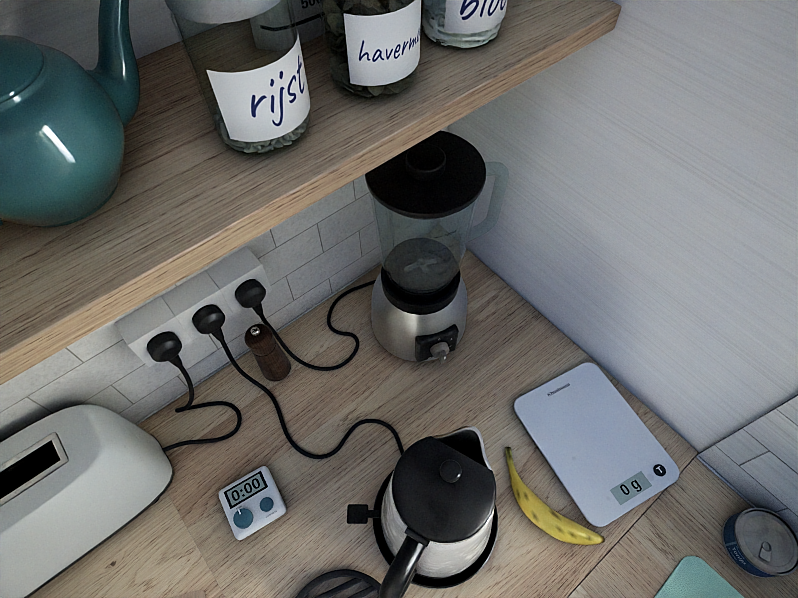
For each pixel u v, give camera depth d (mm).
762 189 516
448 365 902
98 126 337
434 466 590
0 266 356
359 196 836
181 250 361
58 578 734
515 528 761
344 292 979
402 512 569
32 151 309
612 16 521
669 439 828
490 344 923
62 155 320
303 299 930
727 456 759
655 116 564
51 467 633
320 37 498
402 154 642
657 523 762
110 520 723
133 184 396
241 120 375
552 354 911
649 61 535
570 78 624
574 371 873
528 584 722
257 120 375
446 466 572
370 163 428
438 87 454
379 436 837
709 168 548
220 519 773
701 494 782
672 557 737
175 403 871
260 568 737
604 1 525
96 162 340
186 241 365
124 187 394
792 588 715
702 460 805
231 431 844
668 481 776
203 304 699
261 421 853
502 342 925
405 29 396
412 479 584
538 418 831
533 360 905
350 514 735
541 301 939
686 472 800
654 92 550
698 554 739
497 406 861
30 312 335
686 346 716
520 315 954
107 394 759
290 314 935
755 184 519
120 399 786
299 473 807
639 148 602
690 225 605
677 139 558
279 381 890
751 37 452
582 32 505
